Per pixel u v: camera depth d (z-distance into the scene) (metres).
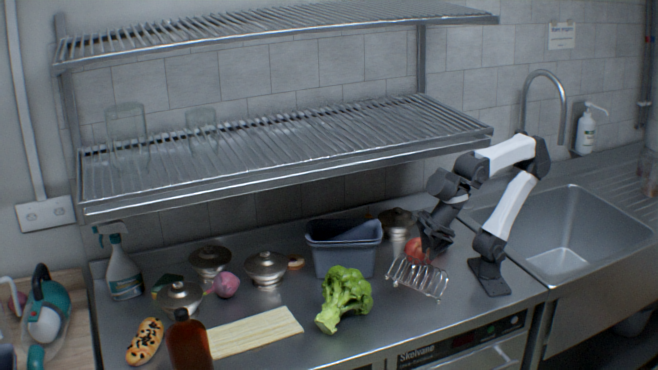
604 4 2.057
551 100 2.121
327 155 1.396
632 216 1.908
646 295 1.850
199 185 1.295
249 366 1.334
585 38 2.079
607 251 2.048
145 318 1.509
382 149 1.439
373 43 1.757
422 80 1.855
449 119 1.731
